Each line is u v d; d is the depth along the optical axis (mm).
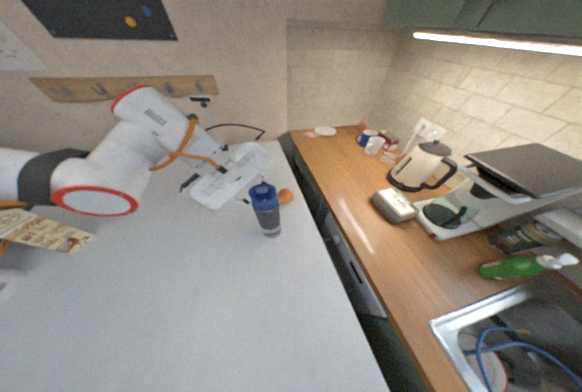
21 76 625
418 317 425
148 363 349
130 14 569
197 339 378
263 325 400
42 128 770
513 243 515
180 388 328
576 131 443
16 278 433
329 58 831
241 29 672
